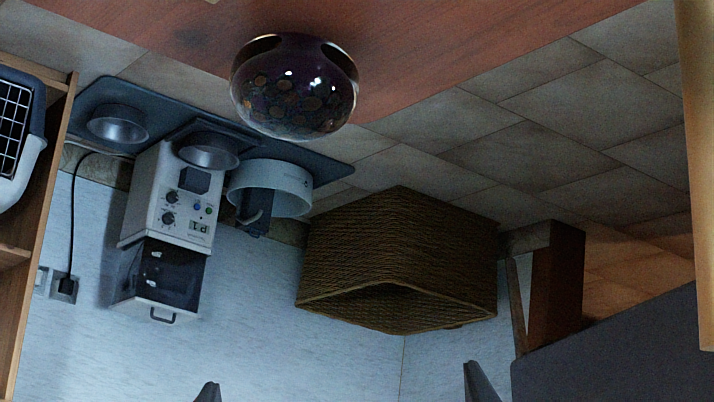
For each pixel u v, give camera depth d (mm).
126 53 2390
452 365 3242
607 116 2430
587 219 3047
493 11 613
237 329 3120
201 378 3018
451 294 2960
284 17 645
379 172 2888
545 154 2663
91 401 2811
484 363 3131
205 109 2629
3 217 2619
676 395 2386
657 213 2946
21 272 2372
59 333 2800
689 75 776
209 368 3040
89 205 2928
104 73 2495
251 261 3196
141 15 659
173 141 2793
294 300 3255
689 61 779
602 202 2916
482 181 2870
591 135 2533
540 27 623
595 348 2600
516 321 2850
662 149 2560
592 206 2951
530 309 3033
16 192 2318
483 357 3142
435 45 657
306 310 3221
